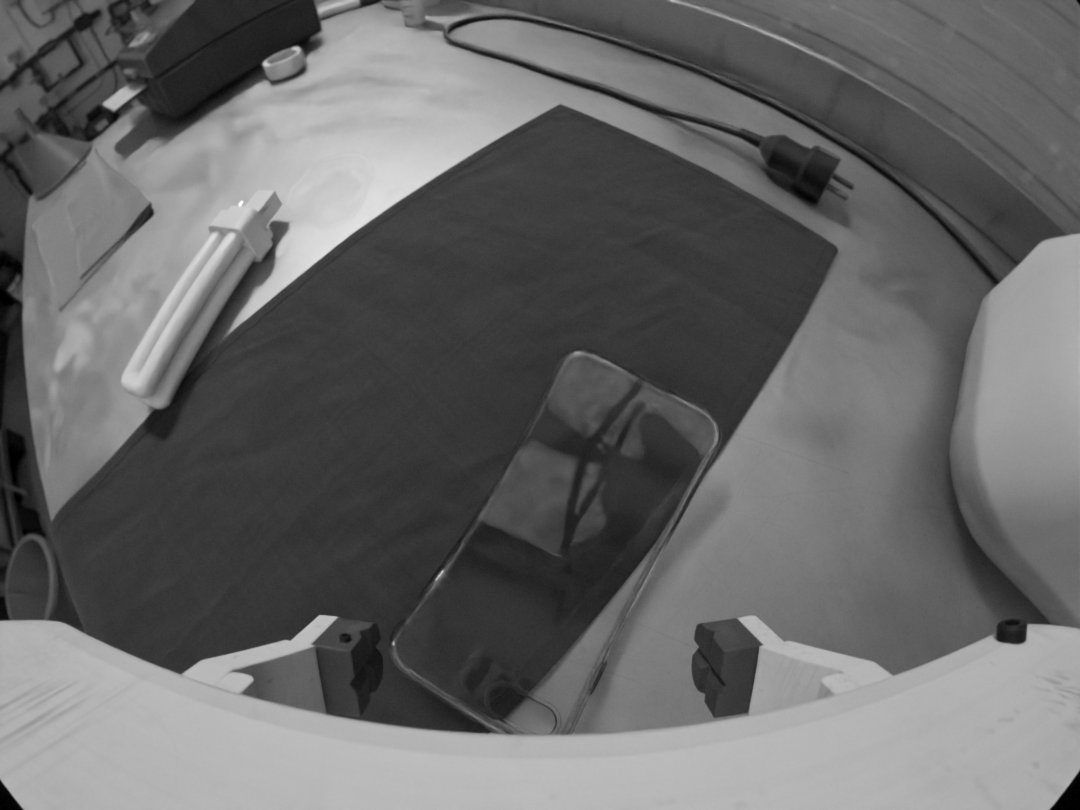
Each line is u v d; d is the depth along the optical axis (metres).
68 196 0.319
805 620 0.147
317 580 0.156
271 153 0.299
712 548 0.163
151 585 0.150
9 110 1.020
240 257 0.223
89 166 0.340
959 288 0.229
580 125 0.293
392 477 0.177
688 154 0.280
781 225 0.245
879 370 0.199
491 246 0.235
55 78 1.157
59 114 1.304
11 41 0.803
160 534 0.162
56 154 0.326
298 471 0.177
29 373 0.209
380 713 0.134
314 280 0.228
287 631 0.147
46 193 0.335
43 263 0.267
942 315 0.217
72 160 0.347
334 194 0.264
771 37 0.288
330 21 0.470
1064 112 0.149
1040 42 0.132
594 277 0.223
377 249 0.237
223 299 0.216
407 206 0.253
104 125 1.451
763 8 0.290
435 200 0.255
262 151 0.302
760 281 0.224
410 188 0.264
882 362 0.201
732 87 0.334
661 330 0.209
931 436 0.181
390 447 0.183
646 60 0.358
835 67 0.268
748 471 0.177
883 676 0.053
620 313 0.213
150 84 0.309
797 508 0.169
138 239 0.263
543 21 0.401
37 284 0.255
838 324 0.212
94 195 0.307
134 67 0.304
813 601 0.150
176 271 0.242
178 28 0.282
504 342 0.206
